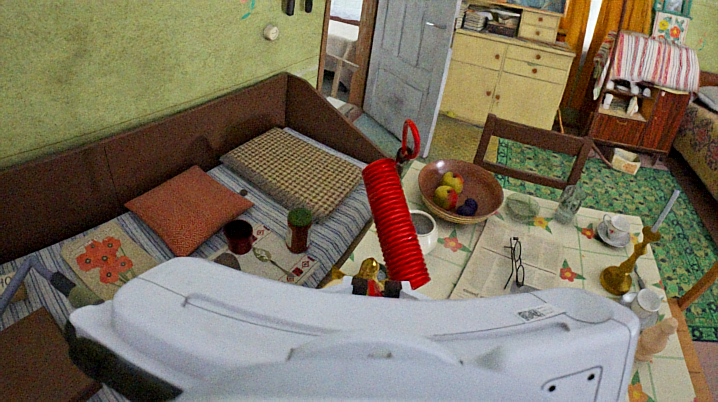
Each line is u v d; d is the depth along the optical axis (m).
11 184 0.423
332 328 0.073
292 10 1.414
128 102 0.824
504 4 2.496
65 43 0.630
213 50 1.128
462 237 0.569
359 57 2.664
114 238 0.583
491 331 0.066
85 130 0.688
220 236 0.754
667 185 1.403
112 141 0.730
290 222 0.735
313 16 1.707
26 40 0.527
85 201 0.628
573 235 0.529
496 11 2.594
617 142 1.869
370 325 0.076
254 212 0.891
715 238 0.742
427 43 2.033
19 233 0.405
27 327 0.194
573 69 2.444
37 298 0.289
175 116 0.949
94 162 0.671
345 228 0.885
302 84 1.462
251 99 1.290
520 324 0.067
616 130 1.880
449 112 2.621
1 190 0.391
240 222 0.764
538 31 2.377
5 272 0.290
